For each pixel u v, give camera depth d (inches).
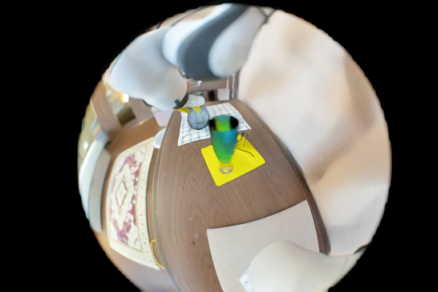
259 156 11.96
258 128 15.43
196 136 13.74
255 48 10.72
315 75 5.14
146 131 49.61
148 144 41.48
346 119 4.16
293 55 5.69
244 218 7.94
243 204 8.70
